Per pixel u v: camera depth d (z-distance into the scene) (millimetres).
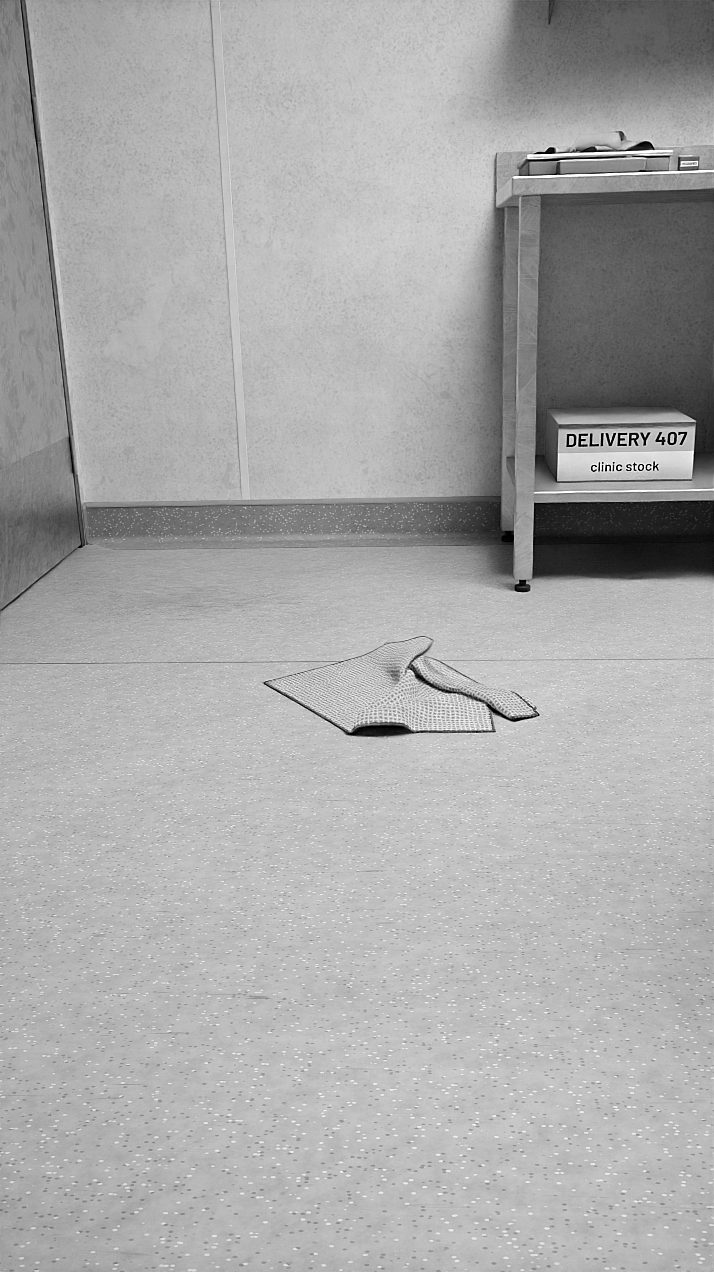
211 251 2788
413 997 1126
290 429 2920
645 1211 866
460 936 1225
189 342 2862
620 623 2253
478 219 2731
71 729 1807
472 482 2940
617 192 2196
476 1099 987
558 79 2623
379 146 2690
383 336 2832
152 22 2629
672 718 1785
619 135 2435
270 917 1271
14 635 2283
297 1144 942
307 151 2702
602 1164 912
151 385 2902
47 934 1250
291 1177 908
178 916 1278
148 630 2291
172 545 2987
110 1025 1096
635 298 2771
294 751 1702
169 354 2874
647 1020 1082
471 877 1341
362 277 2789
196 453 2954
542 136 2664
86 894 1328
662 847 1397
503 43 2605
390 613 2358
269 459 2949
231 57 2644
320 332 2837
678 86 2615
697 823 1454
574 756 1659
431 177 2706
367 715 1748
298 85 2656
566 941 1211
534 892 1306
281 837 1447
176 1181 907
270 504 2984
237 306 2825
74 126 2711
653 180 2176
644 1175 900
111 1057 1052
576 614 2317
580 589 2491
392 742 1724
